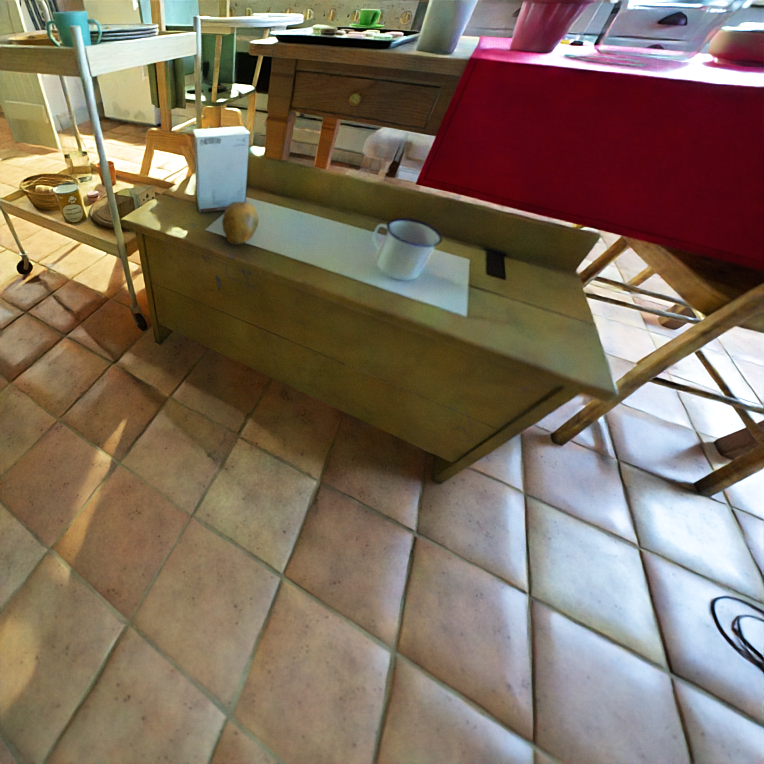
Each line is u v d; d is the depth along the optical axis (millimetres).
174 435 859
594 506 713
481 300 541
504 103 612
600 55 712
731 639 545
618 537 671
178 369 1007
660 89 498
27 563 659
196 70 884
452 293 552
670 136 518
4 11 1870
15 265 1398
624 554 646
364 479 772
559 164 619
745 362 990
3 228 1621
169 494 756
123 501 746
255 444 841
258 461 809
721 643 545
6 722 503
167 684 536
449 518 708
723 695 500
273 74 854
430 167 750
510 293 553
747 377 949
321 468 794
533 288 562
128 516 724
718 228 545
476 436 616
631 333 1087
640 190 575
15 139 2591
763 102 449
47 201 1075
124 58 673
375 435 850
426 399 628
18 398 938
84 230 962
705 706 493
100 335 1109
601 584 613
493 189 704
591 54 723
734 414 863
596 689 514
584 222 648
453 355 539
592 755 465
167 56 771
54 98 2664
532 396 506
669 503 711
